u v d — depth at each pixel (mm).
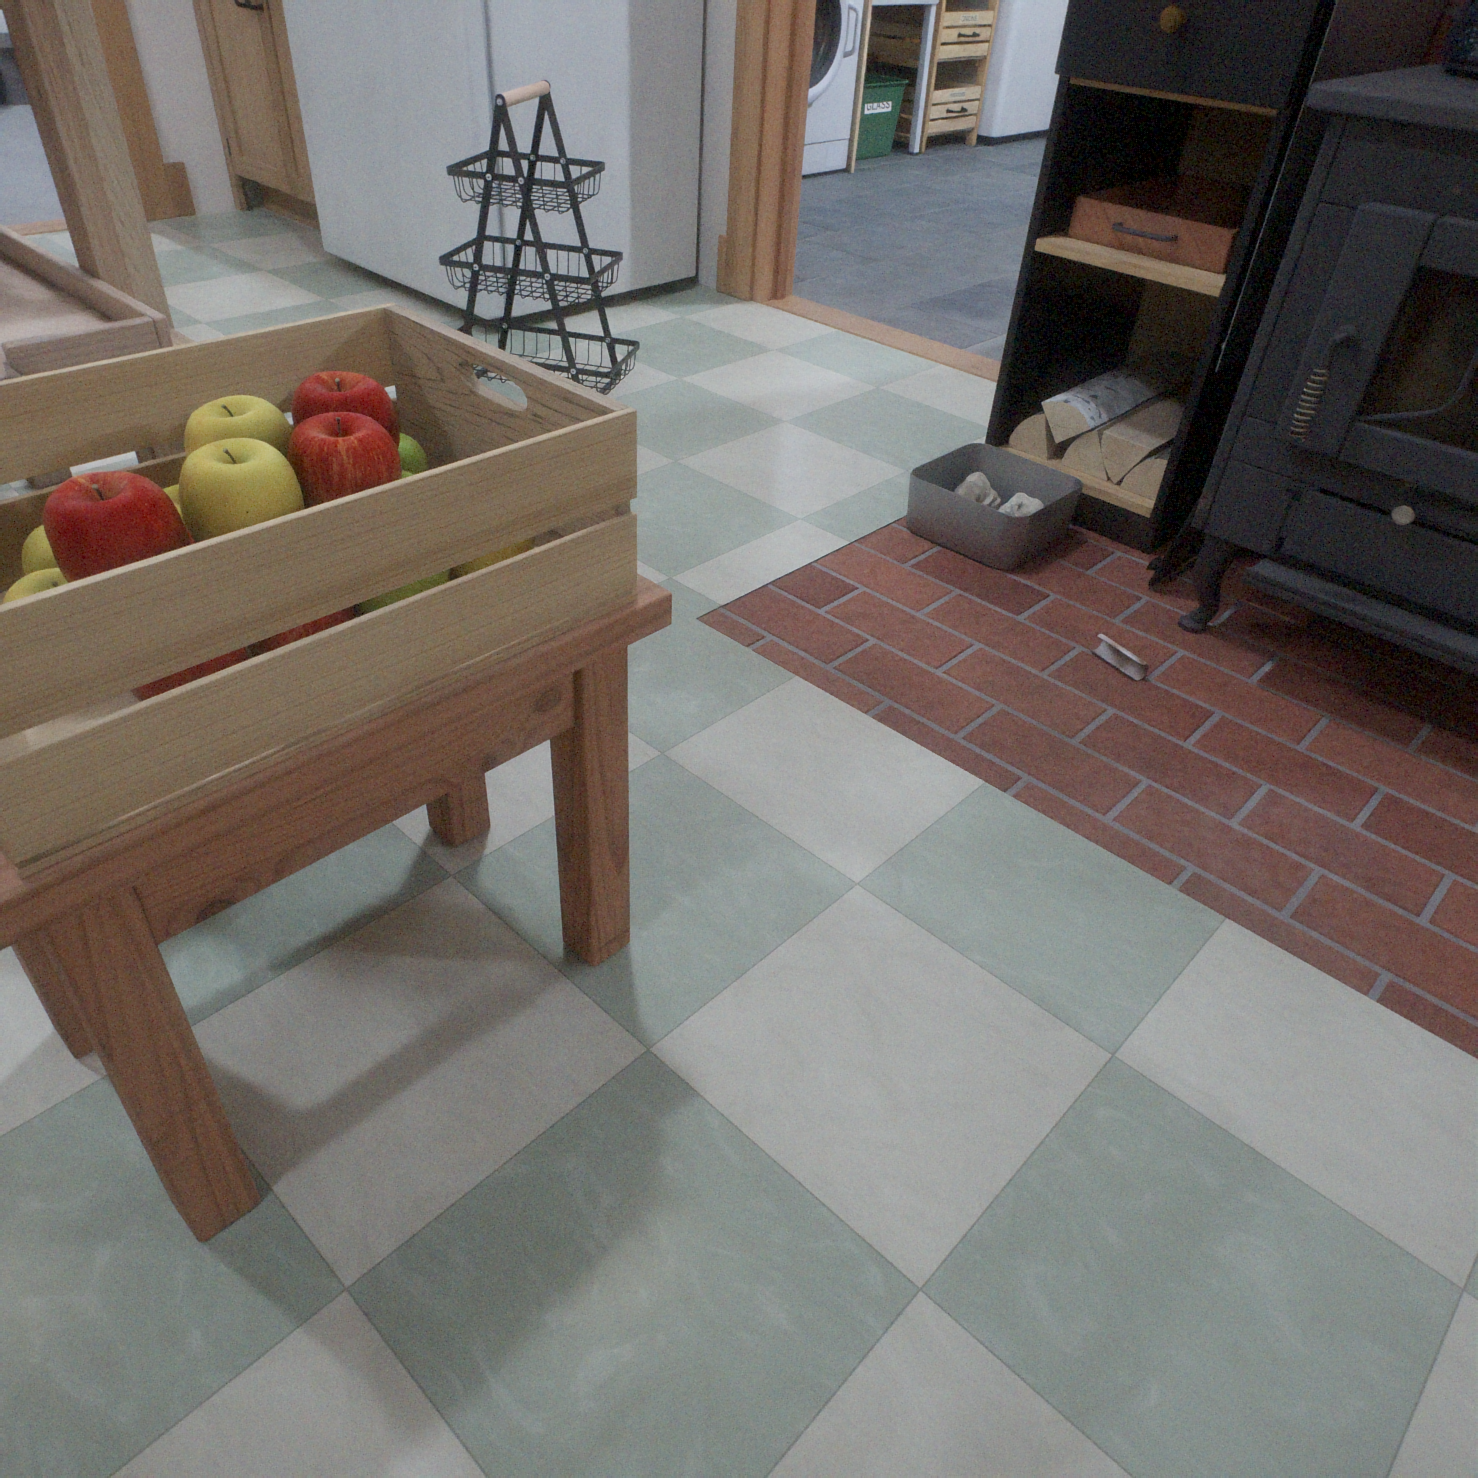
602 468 746
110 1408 738
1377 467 1310
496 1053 977
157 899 665
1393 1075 1012
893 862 1200
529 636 775
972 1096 969
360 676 677
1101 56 1524
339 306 2603
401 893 1124
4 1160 873
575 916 1037
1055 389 2008
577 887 1008
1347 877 1221
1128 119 1758
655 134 2547
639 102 2475
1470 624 1342
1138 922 1148
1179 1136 949
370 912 1101
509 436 840
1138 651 1574
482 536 696
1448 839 1283
